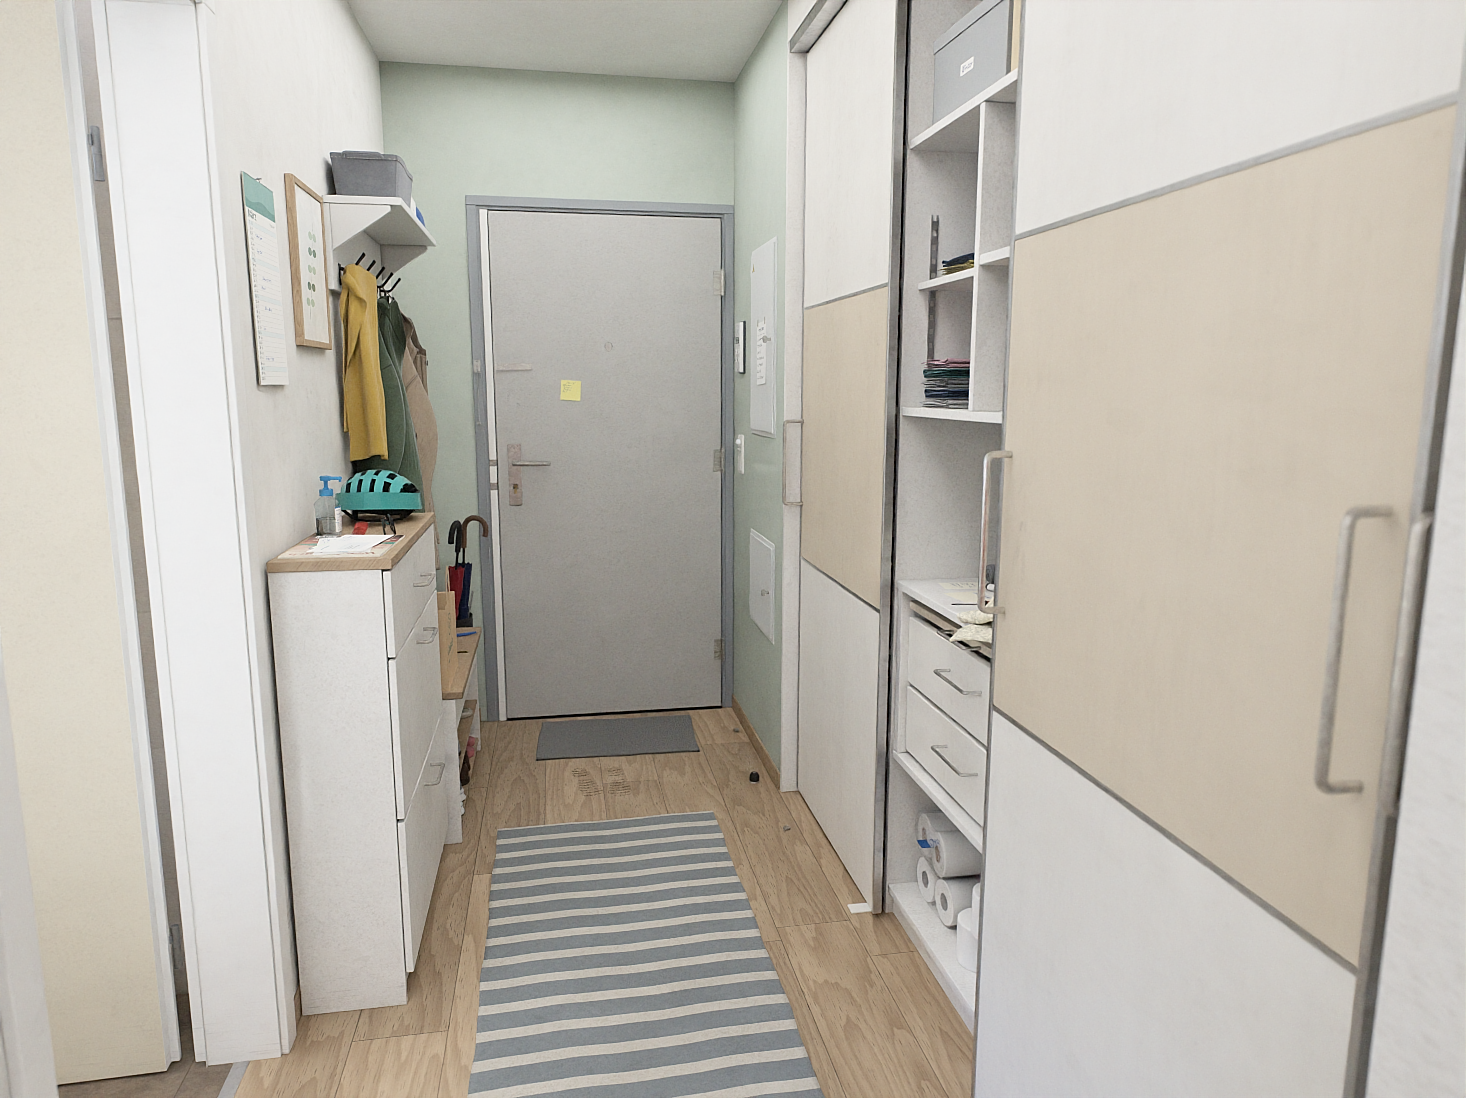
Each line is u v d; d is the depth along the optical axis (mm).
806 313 2988
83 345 1697
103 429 1739
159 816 2115
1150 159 1200
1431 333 820
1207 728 1124
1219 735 1104
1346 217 908
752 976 2245
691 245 3798
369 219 2580
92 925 1856
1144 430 1227
